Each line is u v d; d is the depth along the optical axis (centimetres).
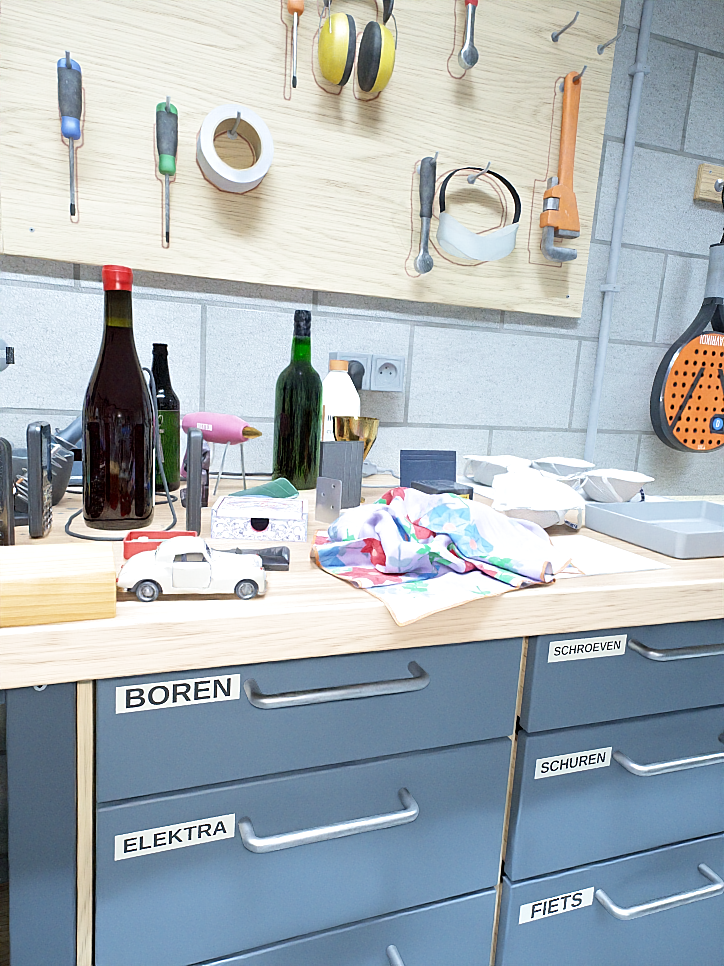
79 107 97.1
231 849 62.8
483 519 73.1
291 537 76.0
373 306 124.9
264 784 62.7
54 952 57.8
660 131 139.8
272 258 114.8
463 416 136.0
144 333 111.7
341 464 93.8
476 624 61.6
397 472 133.1
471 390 135.6
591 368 144.9
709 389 147.7
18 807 54.4
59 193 102.0
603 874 81.3
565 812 77.2
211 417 100.3
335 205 116.9
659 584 68.9
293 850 65.2
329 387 112.7
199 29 104.6
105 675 50.4
